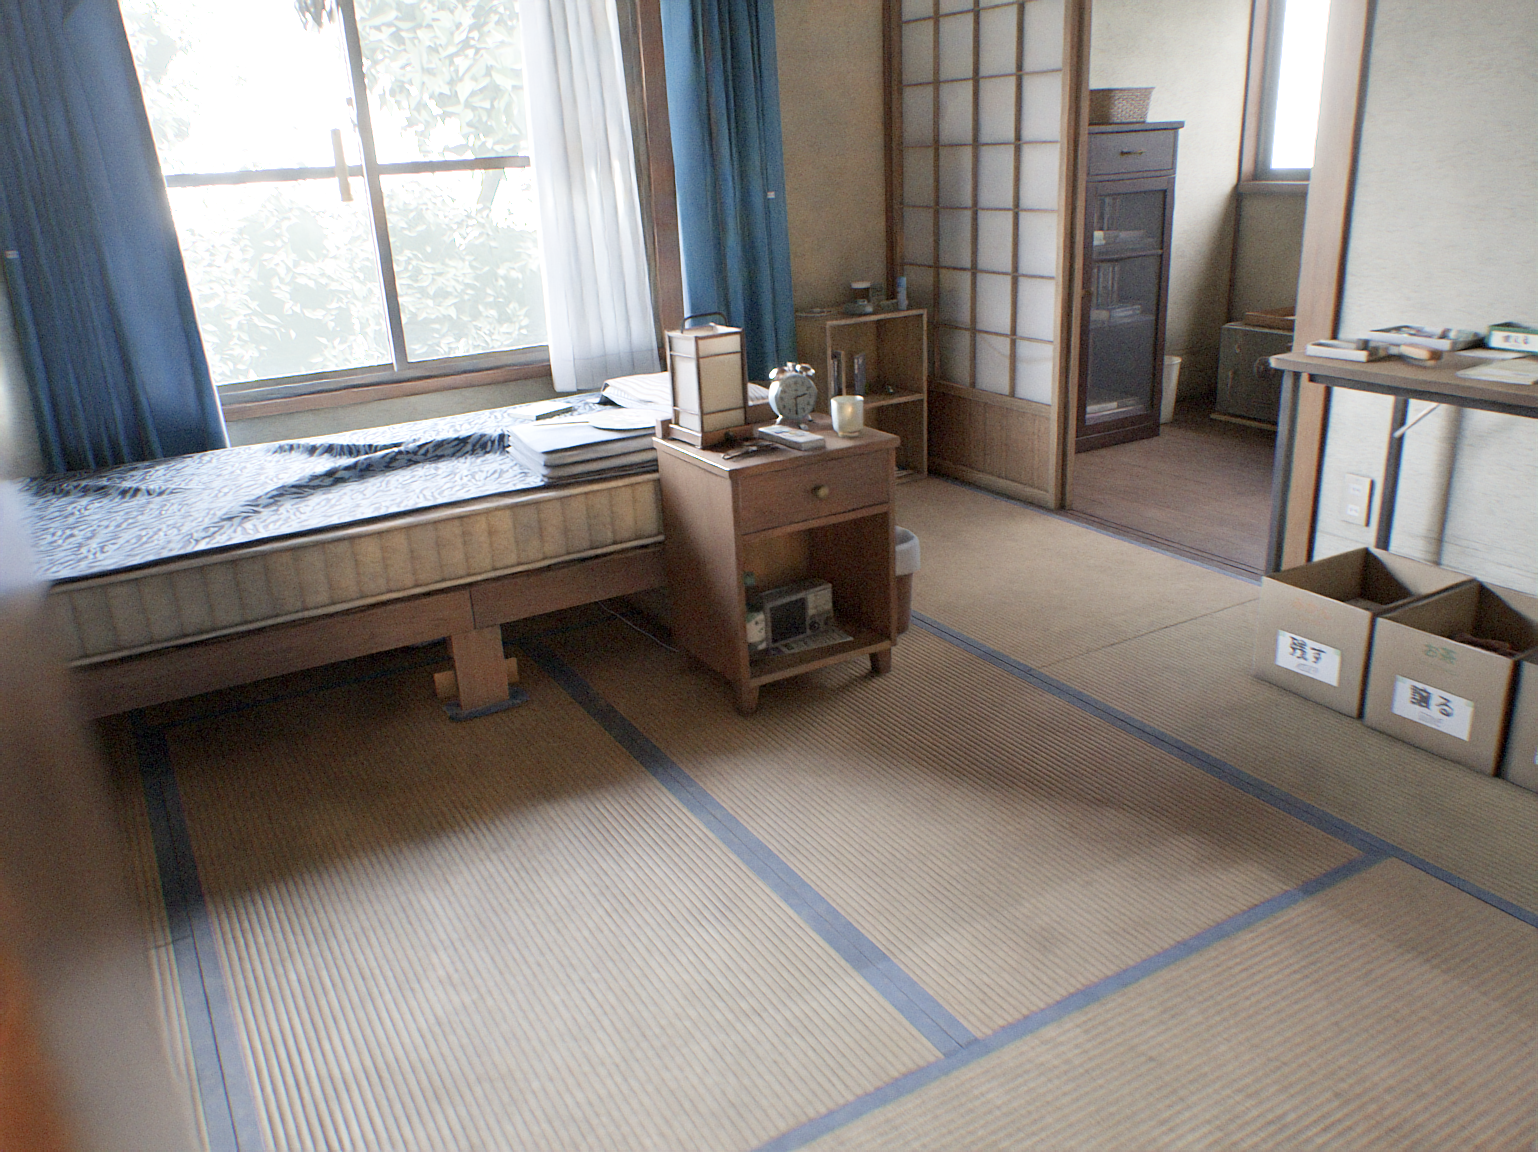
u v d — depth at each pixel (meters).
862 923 2.091
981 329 4.434
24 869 0.075
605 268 4.076
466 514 2.833
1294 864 2.191
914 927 2.073
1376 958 1.938
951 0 4.201
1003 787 2.497
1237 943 1.990
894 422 4.836
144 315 3.494
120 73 3.285
